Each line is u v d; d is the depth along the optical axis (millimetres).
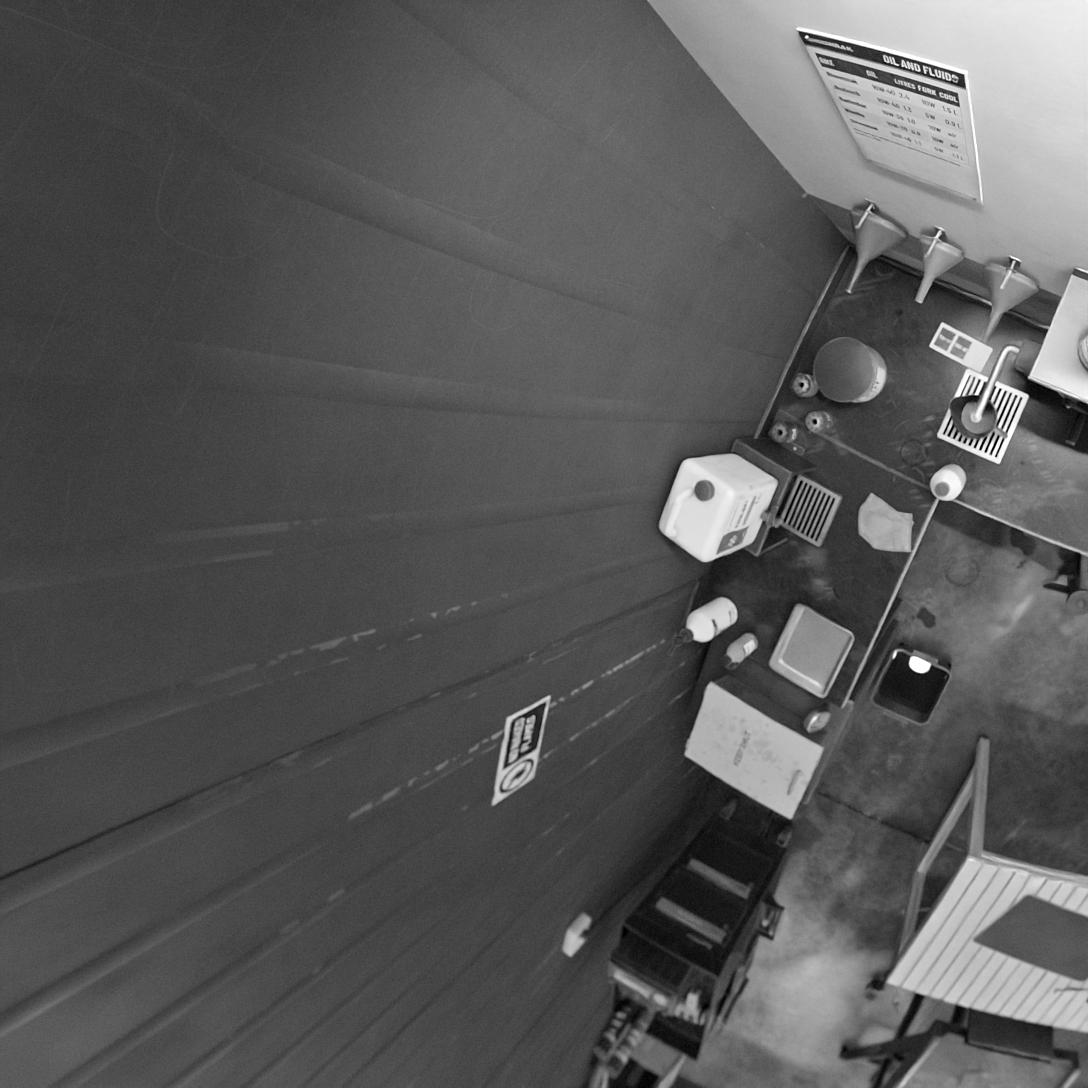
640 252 657
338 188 207
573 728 649
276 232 161
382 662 260
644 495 826
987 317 1390
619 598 795
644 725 954
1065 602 1914
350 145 209
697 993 629
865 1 374
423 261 315
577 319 567
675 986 572
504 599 478
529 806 488
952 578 1950
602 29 438
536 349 504
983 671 1826
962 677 1817
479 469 431
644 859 1022
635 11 470
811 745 1039
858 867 1469
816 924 1317
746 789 975
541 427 537
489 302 414
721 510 862
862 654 1131
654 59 537
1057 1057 617
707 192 762
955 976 784
